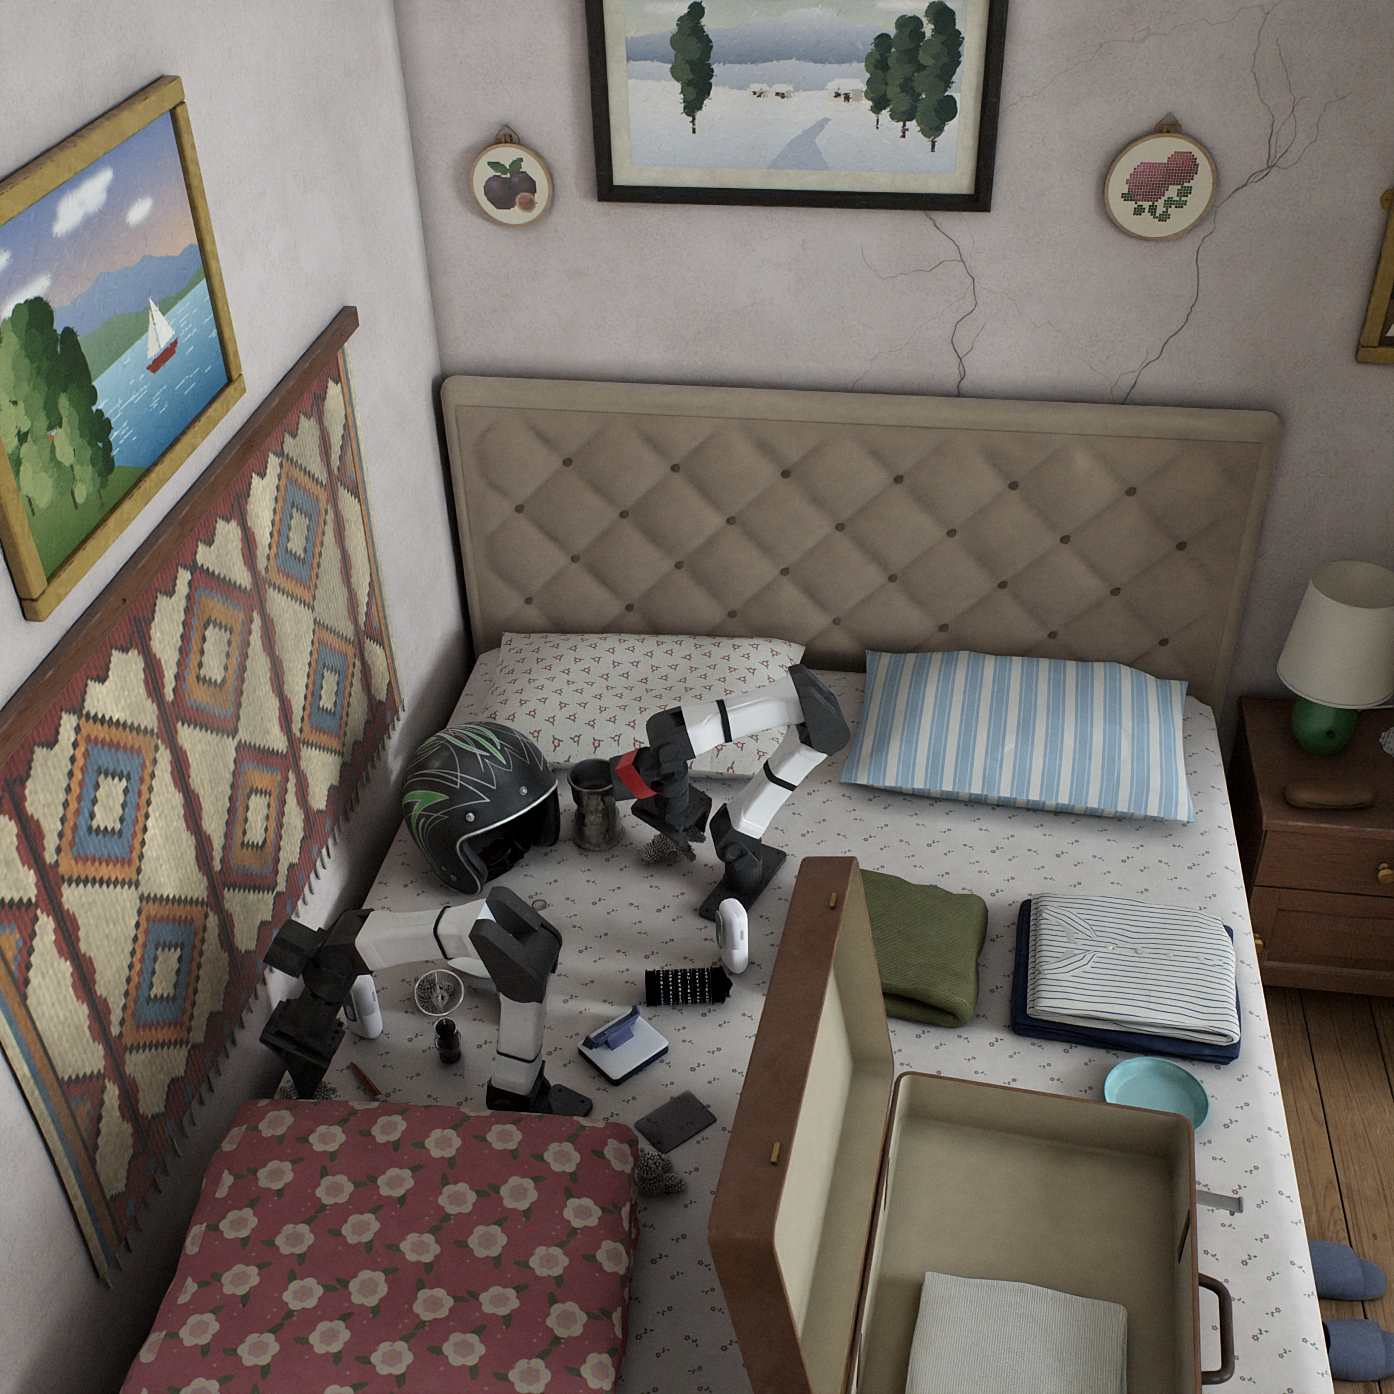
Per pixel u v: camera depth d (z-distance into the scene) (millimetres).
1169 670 3088
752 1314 1623
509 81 2719
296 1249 1896
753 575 3110
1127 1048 2353
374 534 2752
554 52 2678
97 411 1806
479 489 3101
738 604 3165
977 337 2855
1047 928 2450
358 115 2554
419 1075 2364
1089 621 3053
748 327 2914
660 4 2596
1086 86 2574
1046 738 2771
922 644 3156
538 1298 1839
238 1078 2359
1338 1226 2795
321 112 2405
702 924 2605
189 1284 1876
